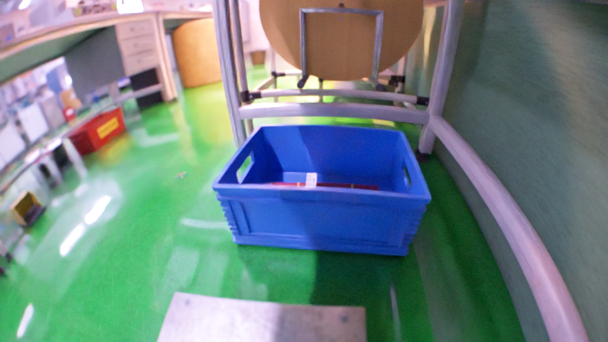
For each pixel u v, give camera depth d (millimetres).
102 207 621
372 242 469
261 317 303
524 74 321
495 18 342
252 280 456
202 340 273
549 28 206
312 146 626
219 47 507
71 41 611
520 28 279
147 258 480
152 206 616
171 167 776
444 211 612
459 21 421
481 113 515
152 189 679
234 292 435
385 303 427
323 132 592
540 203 341
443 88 588
